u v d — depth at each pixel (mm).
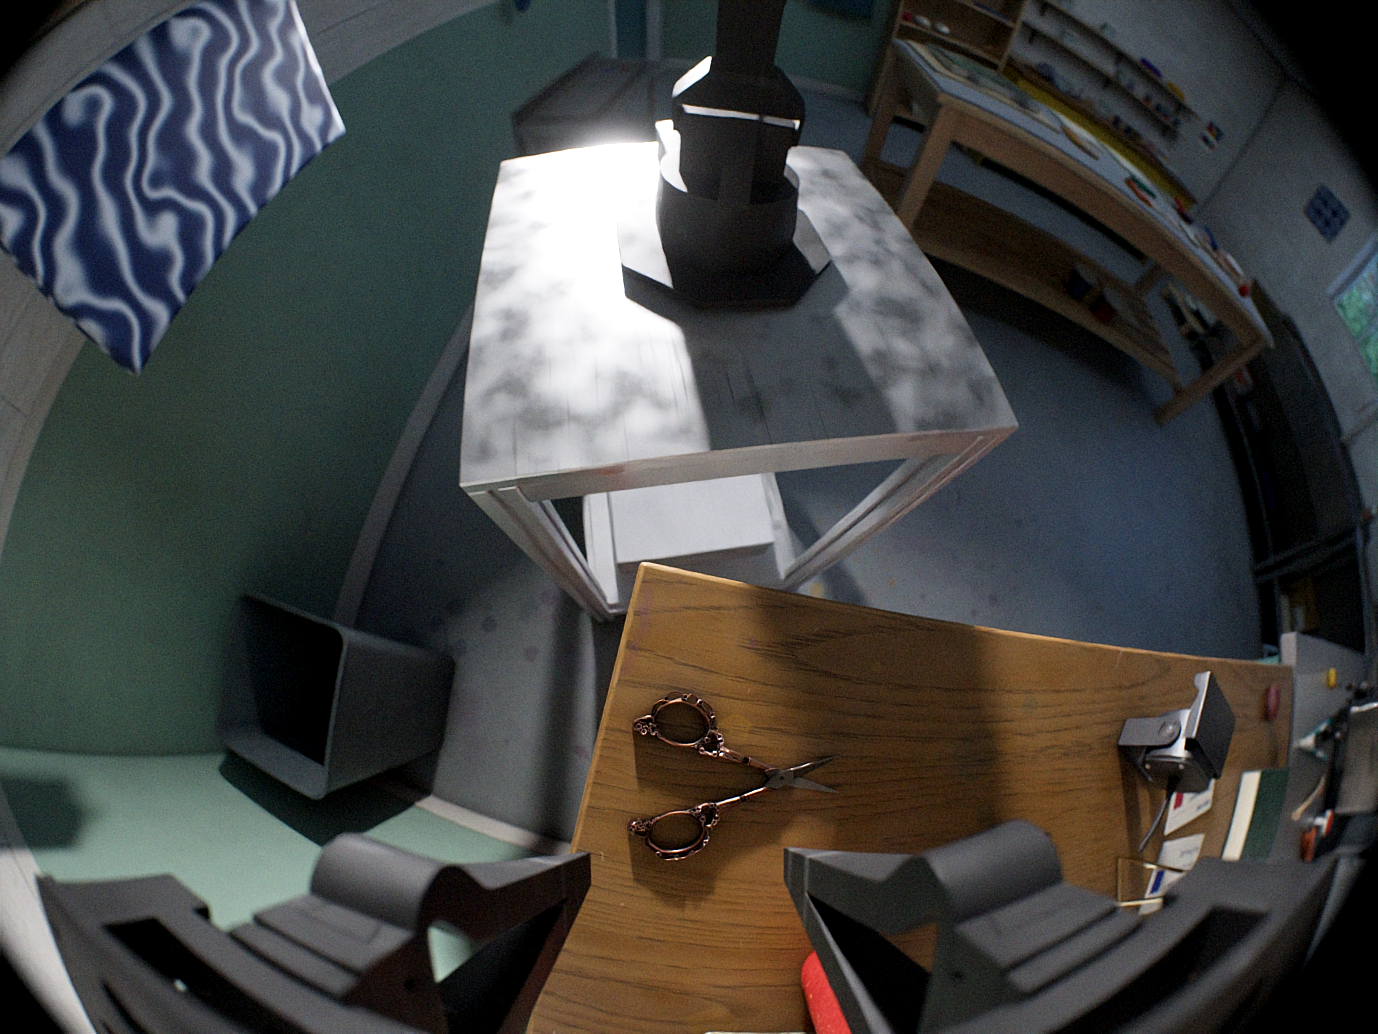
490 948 62
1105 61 1002
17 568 179
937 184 1545
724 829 217
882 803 219
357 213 756
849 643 253
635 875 207
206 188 234
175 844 277
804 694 244
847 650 252
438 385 1331
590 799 223
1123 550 1191
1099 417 1401
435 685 963
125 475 391
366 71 546
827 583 1170
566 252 396
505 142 1194
